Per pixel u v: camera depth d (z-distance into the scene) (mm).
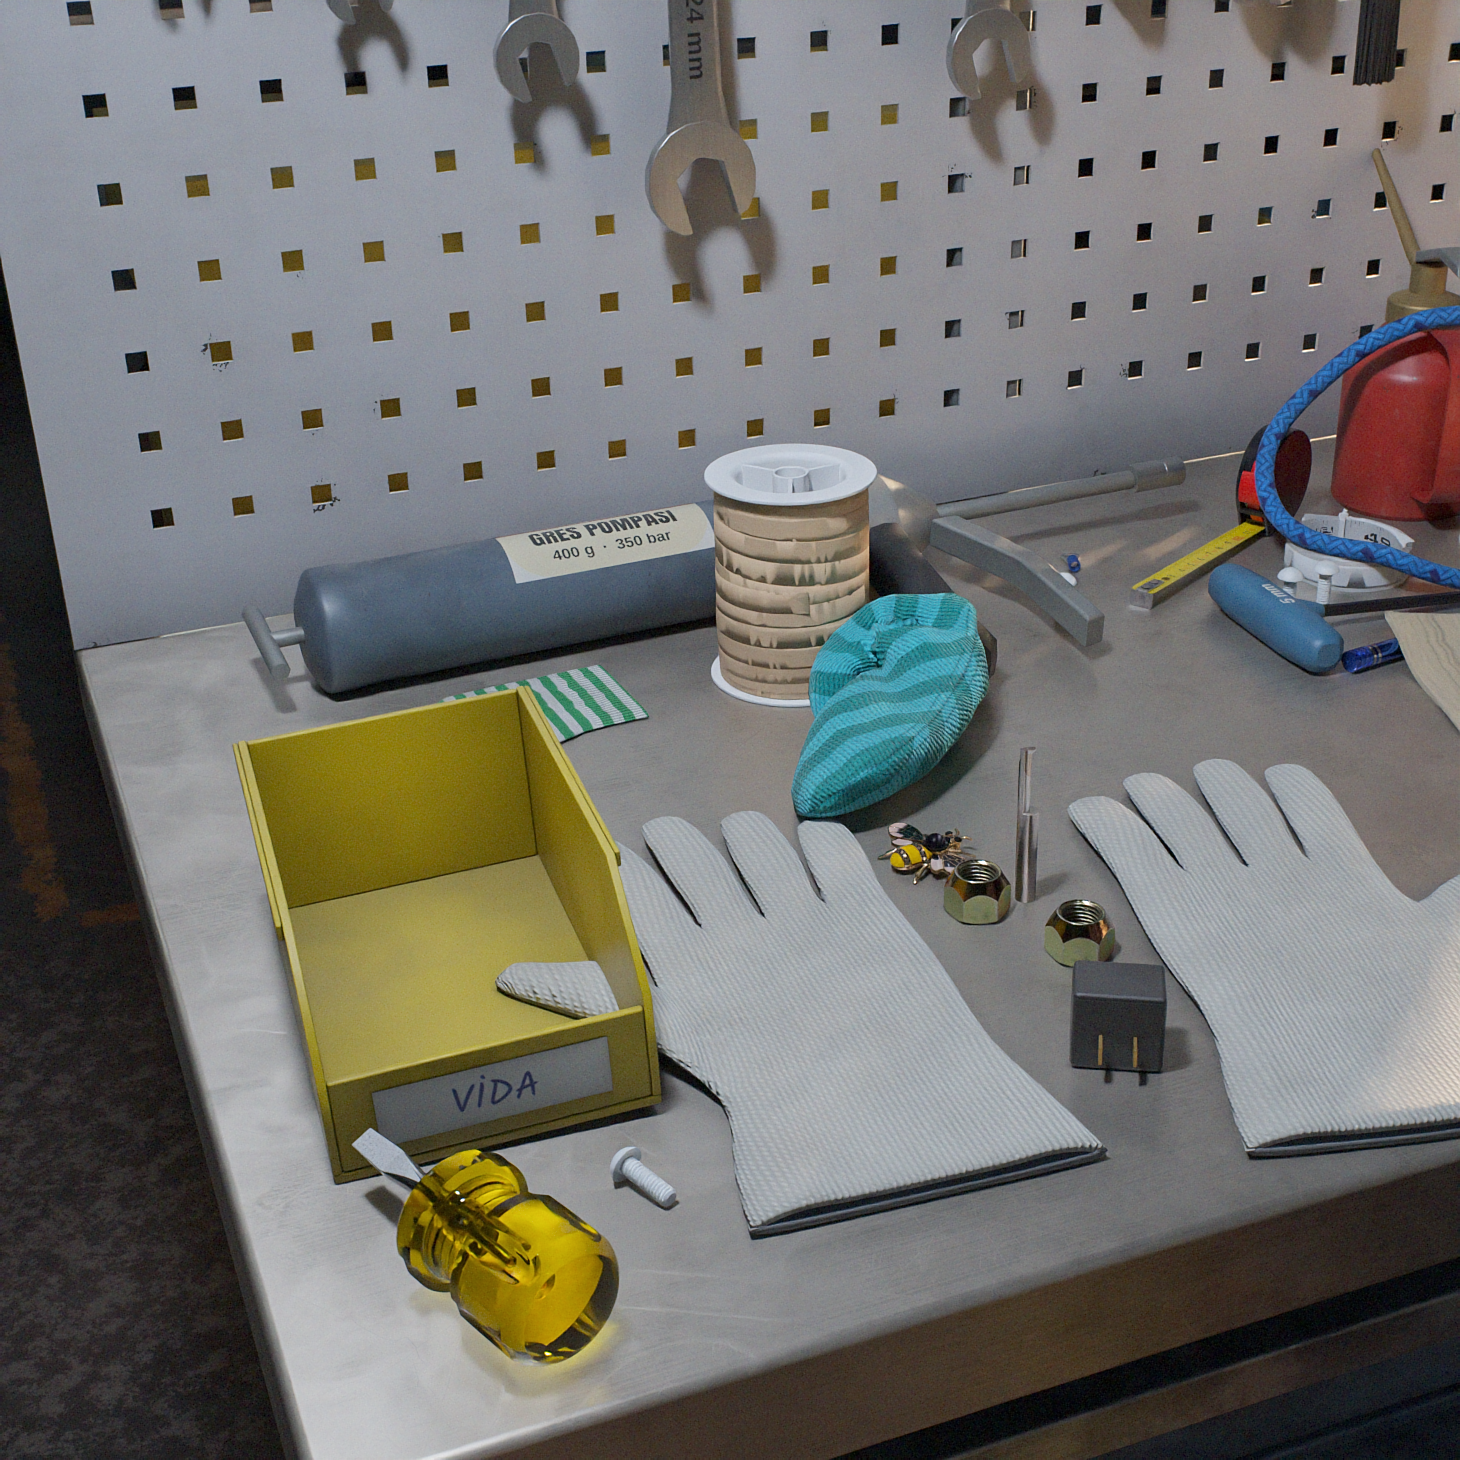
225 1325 1832
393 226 984
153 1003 2283
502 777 789
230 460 1001
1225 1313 637
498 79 947
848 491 902
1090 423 1172
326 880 784
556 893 782
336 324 993
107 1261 1911
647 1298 598
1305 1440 747
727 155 994
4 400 4243
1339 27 1127
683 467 1090
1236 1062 678
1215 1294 631
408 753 773
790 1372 579
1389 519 1117
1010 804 851
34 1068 2182
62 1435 1724
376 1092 636
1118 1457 709
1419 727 902
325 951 757
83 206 931
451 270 1003
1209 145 4112
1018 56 1030
